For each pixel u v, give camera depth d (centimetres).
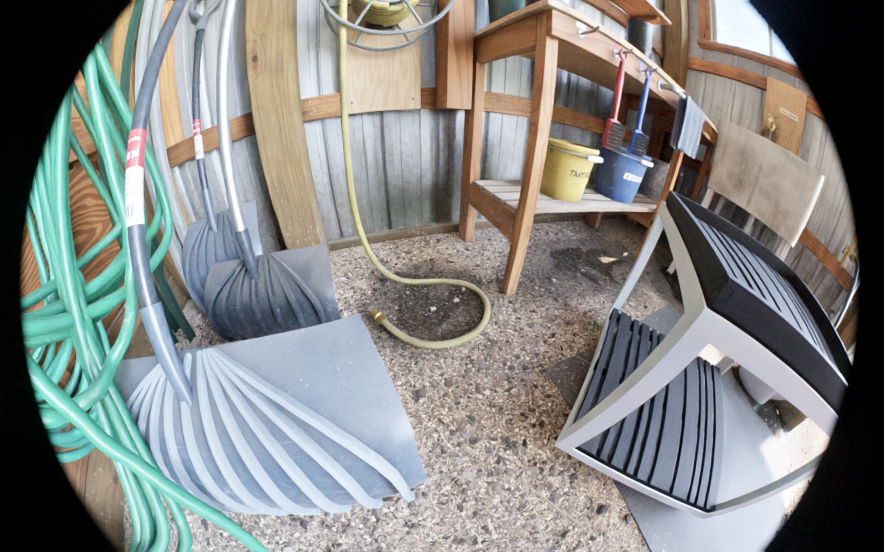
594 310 75.0
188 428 17.7
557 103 88.5
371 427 25.4
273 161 60.0
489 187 79.5
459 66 58.0
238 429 20.5
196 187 63.5
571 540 25.2
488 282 86.5
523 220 62.4
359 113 73.7
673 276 92.5
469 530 29.9
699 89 62.6
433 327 69.6
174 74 30.0
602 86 84.3
